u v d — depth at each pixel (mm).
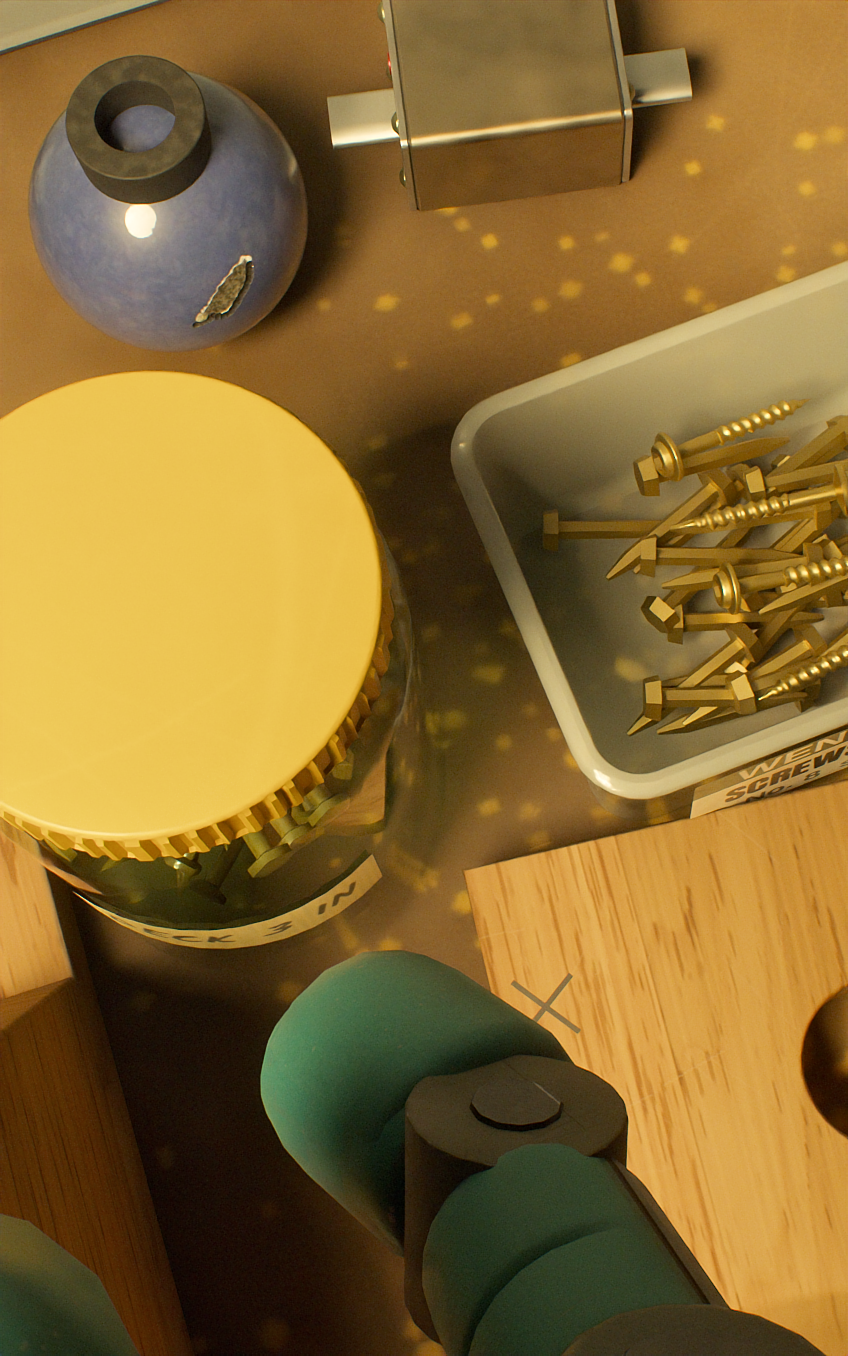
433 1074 178
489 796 411
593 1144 167
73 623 295
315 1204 389
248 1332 383
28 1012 338
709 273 441
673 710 395
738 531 406
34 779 288
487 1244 157
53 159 401
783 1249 363
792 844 384
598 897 384
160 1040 401
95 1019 393
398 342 442
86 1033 380
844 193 445
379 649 292
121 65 388
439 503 430
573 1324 145
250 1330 384
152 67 388
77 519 299
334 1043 187
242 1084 397
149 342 416
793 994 376
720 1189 367
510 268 445
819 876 382
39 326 449
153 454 301
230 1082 397
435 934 403
